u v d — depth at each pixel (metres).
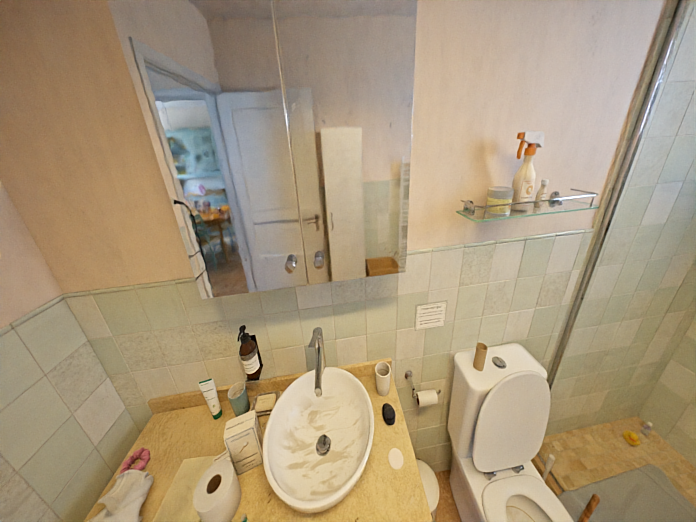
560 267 1.009
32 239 0.703
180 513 0.687
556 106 0.781
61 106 0.608
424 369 1.112
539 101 0.768
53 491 0.701
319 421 0.863
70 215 0.697
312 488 0.689
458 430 1.093
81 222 0.708
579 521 1.032
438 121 0.747
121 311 0.810
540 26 0.694
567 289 1.059
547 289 1.043
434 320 1.009
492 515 0.921
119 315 0.814
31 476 0.655
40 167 0.647
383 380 0.924
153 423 0.926
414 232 0.870
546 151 0.831
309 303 0.901
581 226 0.964
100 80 0.601
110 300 0.791
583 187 0.902
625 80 0.783
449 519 1.258
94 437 0.825
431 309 0.986
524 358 1.032
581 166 0.870
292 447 0.786
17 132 0.614
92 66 0.590
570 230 0.963
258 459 0.769
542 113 0.783
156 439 0.873
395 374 1.097
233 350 0.928
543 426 0.984
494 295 1.013
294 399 0.875
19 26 0.548
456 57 0.692
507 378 0.887
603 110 0.808
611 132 0.840
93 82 0.600
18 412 0.639
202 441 0.856
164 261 0.782
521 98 0.757
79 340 0.800
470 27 0.671
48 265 0.737
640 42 0.748
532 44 0.708
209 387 0.885
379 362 0.978
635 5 0.709
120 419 0.923
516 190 0.780
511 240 0.925
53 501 0.701
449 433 1.197
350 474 0.702
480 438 0.952
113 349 0.855
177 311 0.837
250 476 0.755
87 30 0.566
